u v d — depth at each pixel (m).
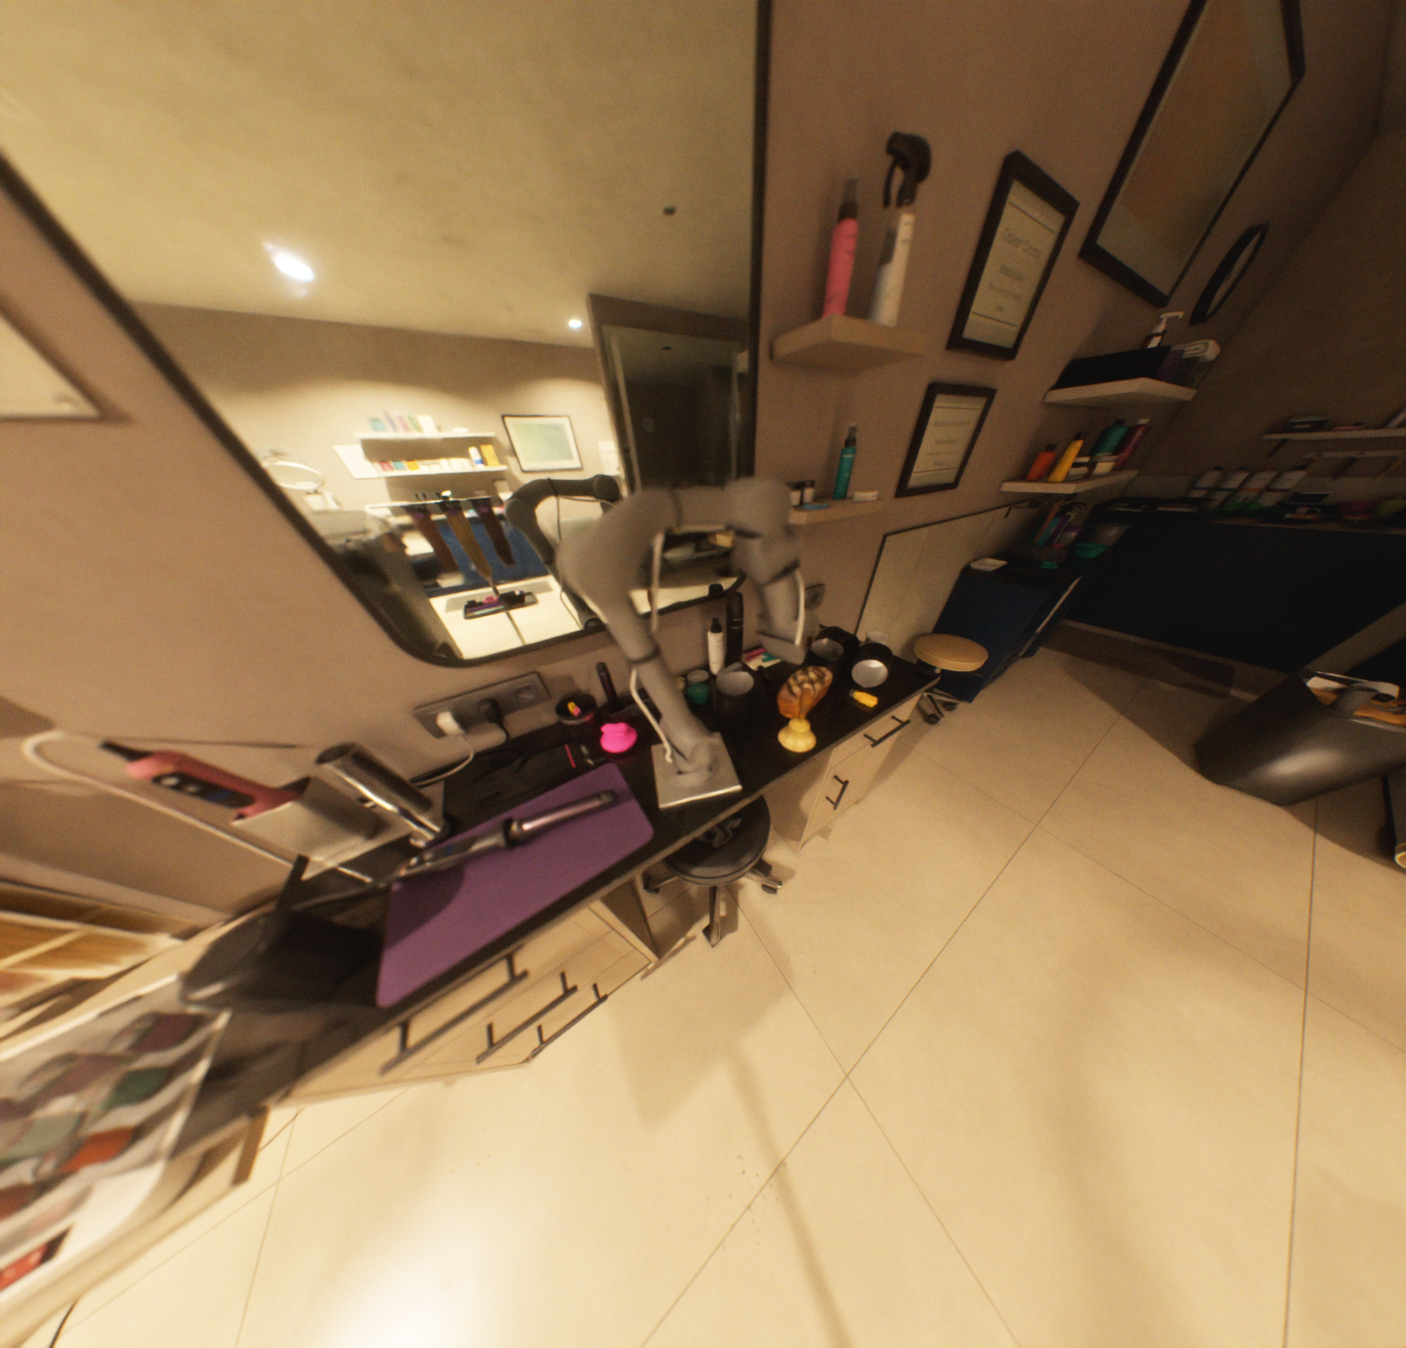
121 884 0.506
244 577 0.407
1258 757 1.249
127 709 0.414
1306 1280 0.567
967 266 0.724
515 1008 0.578
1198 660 2.114
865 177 0.532
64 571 0.340
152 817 0.483
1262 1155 0.667
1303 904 1.014
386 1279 0.602
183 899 0.563
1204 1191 0.638
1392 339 1.646
